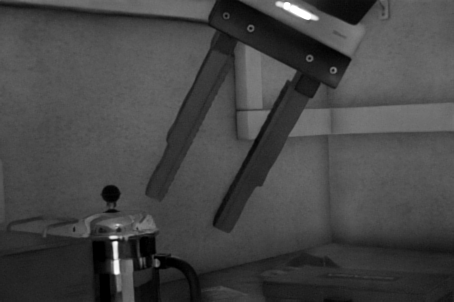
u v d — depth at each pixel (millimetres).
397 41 1496
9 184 1071
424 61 1460
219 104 1377
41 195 1108
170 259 837
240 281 1261
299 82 458
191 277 828
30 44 1096
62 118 1135
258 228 1452
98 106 1183
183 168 1312
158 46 1272
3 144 1064
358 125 1527
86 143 1166
